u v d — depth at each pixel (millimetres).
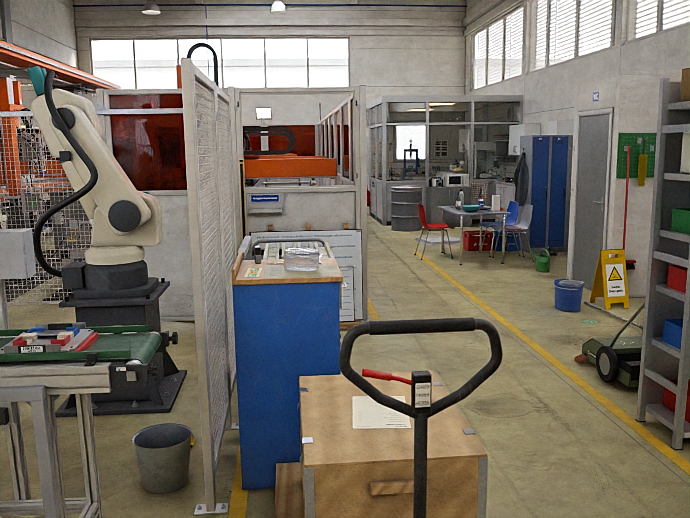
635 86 6381
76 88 9727
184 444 3035
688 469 3154
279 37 16763
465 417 3840
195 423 3807
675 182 3511
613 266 6348
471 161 13315
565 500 2909
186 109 2537
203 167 2985
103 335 2329
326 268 3095
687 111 3446
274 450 3028
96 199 3864
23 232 2309
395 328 1464
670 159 3485
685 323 3252
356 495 2025
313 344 2953
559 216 9707
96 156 3820
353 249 5855
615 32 9363
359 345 5284
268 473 3046
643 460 3262
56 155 3943
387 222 13394
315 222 5857
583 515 2784
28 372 1984
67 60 15579
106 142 5557
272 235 5777
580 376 4486
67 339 2135
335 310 2934
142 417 3899
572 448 3414
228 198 4214
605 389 4236
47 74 3774
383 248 10367
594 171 6970
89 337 2236
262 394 2974
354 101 5698
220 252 3495
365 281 5979
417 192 12354
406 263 8996
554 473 3155
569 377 4468
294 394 2988
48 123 3902
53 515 2037
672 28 8038
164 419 3867
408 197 12309
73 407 3984
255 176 6809
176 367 4585
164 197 5695
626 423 3704
